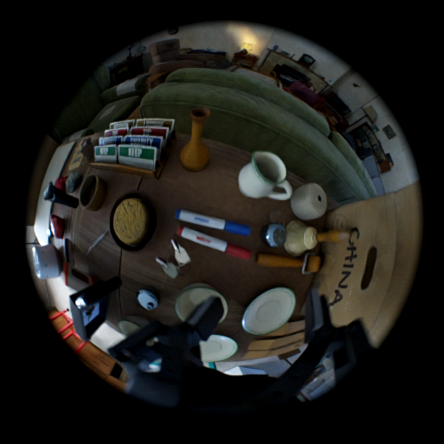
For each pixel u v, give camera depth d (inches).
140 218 8.18
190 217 9.65
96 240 8.25
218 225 9.99
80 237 7.59
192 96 9.31
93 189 8.47
